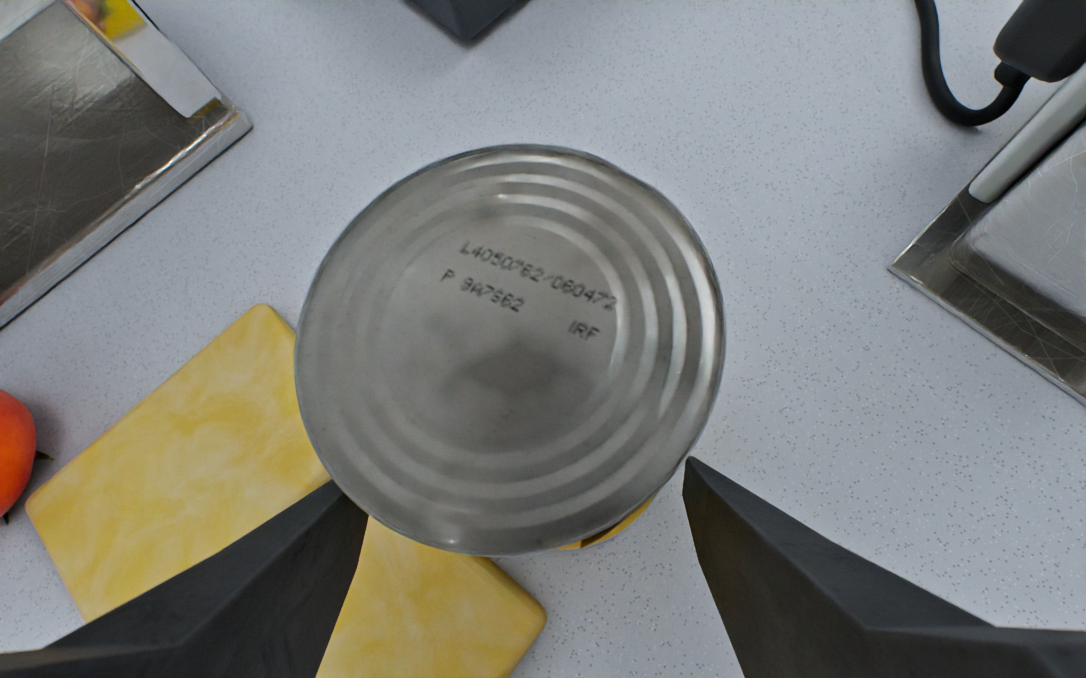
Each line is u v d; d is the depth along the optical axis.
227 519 0.187
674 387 0.091
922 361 0.185
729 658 0.165
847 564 0.082
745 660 0.098
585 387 0.093
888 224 0.202
